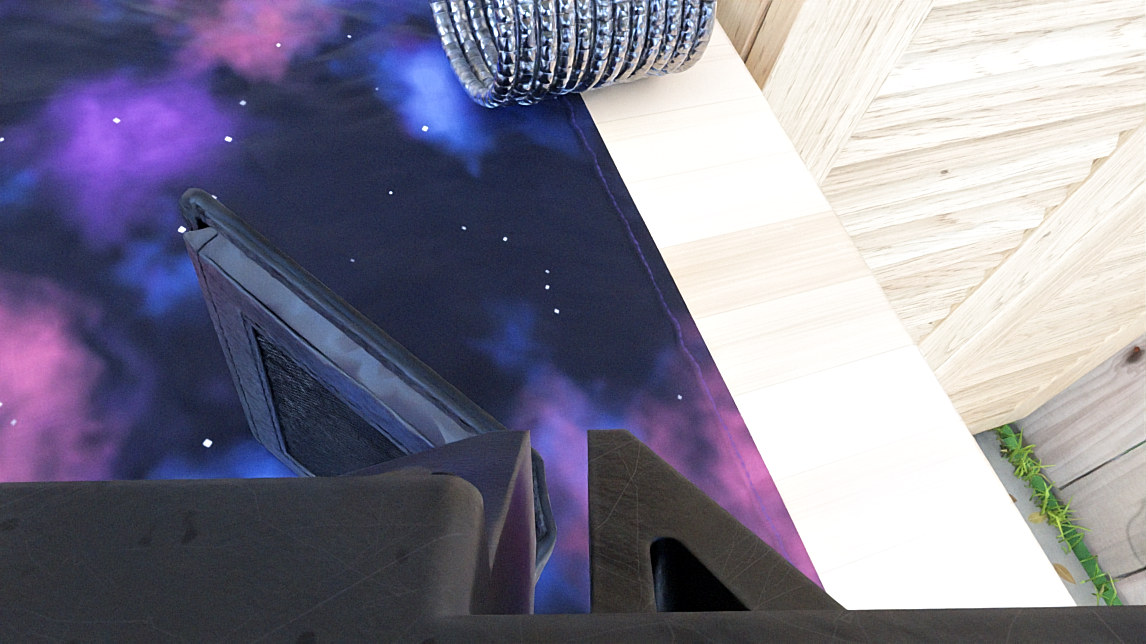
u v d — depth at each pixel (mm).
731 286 300
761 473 265
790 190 327
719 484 261
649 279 295
